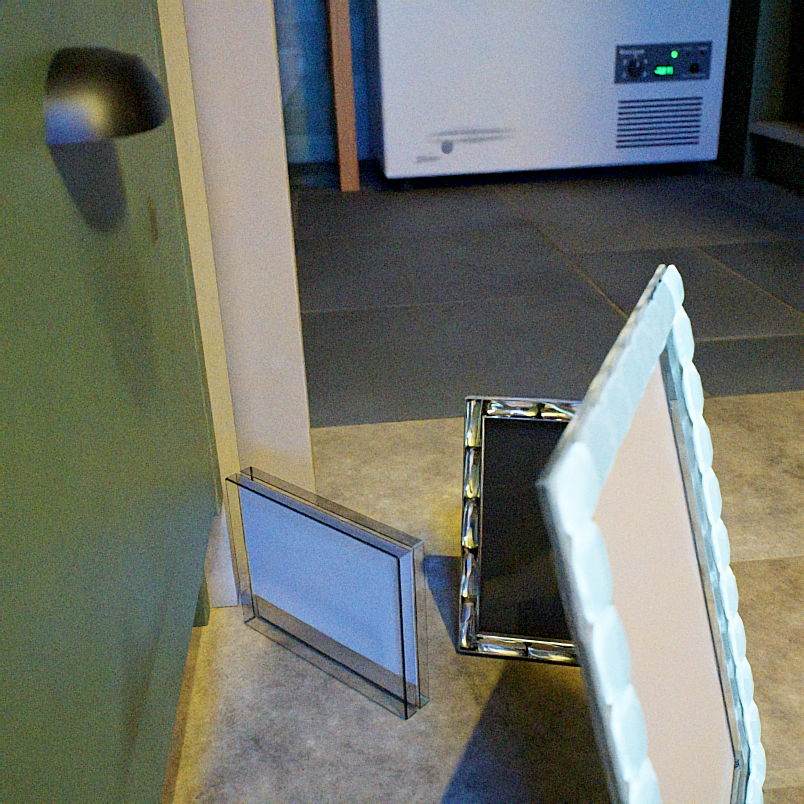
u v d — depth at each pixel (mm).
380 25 1903
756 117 2020
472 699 558
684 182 2040
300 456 743
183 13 600
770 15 1936
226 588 650
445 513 763
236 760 521
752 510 746
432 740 529
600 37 1949
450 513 763
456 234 1674
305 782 504
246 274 679
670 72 1986
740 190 1934
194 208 586
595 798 485
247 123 637
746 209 1765
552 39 1942
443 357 1098
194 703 566
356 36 2417
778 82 1994
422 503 780
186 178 561
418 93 1962
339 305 1307
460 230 1702
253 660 601
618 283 1348
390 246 1613
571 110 2004
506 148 2024
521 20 1921
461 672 581
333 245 1638
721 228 1632
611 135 2033
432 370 1061
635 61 1959
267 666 595
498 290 1341
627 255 1490
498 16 1914
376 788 498
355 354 1121
